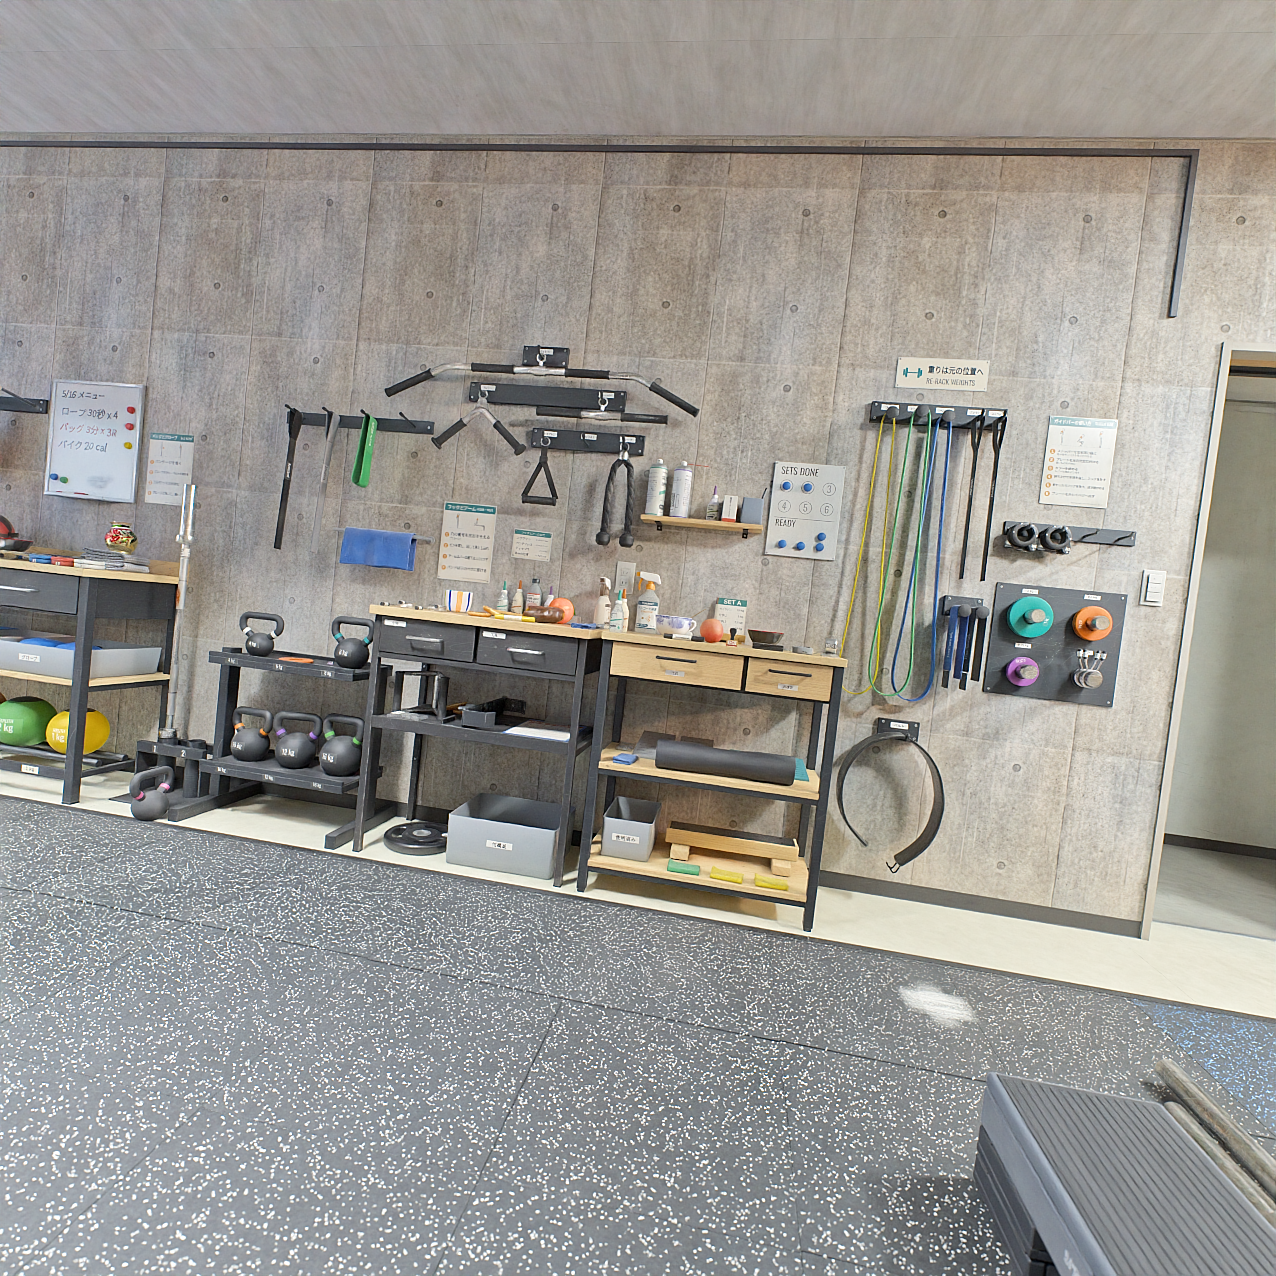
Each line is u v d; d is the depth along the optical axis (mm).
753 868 2202
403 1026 1373
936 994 1737
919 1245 1002
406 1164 1044
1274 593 3456
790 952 1877
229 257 2709
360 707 2658
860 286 2348
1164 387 2211
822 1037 1496
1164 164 2200
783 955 1855
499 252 2541
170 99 2535
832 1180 1104
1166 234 2202
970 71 2024
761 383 2405
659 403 2460
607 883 2214
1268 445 3448
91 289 2807
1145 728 2237
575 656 2112
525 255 2526
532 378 2530
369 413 2631
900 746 2355
